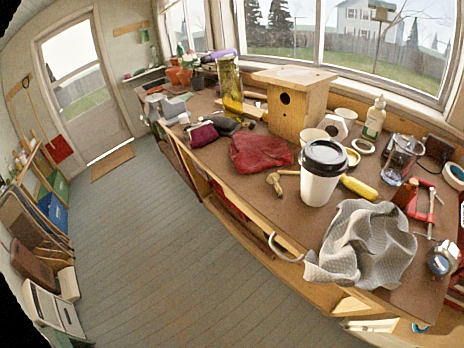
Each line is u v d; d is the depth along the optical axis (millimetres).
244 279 942
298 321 720
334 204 365
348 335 601
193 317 728
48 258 560
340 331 632
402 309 171
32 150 833
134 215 1292
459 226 286
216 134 563
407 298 183
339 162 276
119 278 838
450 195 331
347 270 217
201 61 740
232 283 920
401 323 253
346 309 478
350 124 549
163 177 1664
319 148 315
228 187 432
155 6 1459
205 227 1239
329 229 303
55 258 674
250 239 944
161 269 955
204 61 743
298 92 437
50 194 1010
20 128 737
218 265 1013
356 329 466
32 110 880
